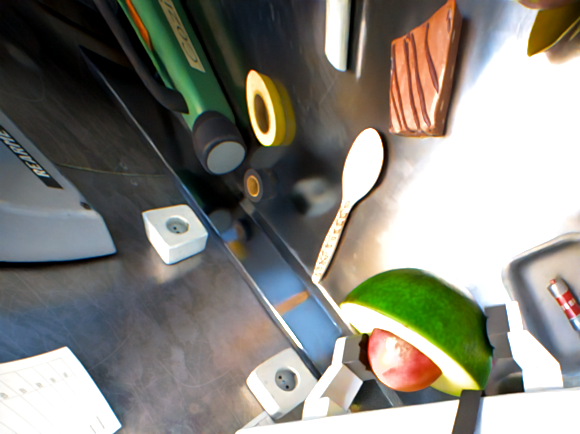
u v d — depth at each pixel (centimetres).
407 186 33.2
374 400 59.7
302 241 50.7
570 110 21.5
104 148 41.7
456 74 24.0
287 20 30.3
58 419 32.6
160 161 44.7
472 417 9.5
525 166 24.5
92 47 44.5
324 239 47.6
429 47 22.6
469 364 11.5
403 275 11.5
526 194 25.9
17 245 32.3
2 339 31.9
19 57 39.6
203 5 35.7
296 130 36.0
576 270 27.4
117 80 43.1
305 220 47.0
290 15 29.9
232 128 38.7
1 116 31.6
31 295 33.9
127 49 34.7
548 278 30.2
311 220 46.3
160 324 42.7
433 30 22.2
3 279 33.1
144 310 41.3
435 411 10.5
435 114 24.5
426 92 23.9
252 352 51.0
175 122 46.5
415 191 33.1
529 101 22.3
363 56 27.4
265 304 52.4
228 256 50.2
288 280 54.3
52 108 39.8
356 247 45.1
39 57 40.7
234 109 40.1
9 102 37.8
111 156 41.9
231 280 50.5
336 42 26.7
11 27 40.2
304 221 47.2
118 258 39.7
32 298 33.9
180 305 44.9
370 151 31.6
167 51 35.7
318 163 37.6
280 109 35.0
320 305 56.9
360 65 27.8
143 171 43.9
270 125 36.2
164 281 43.6
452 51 22.7
